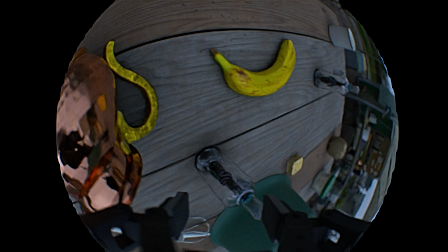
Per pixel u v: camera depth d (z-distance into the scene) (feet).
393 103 3.903
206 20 0.552
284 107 0.982
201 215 0.929
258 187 1.077
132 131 0.470
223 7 0.558
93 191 0.228
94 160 0.219
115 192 0.293
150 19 0.432
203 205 0.904
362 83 9.208
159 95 0.578
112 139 0.294
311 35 0.923
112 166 0.299
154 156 0.648
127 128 0.450
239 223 0.952
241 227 0.932
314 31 0.929
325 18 0.977
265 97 0.867
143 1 0.366
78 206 0.412
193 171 0.783
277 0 0.669
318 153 1.583
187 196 0.356
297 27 0.823
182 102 0.639
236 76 0.645
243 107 0.811
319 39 0.999
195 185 0.819
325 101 1.302
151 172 0.677
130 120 0.544
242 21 0.633
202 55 0.610
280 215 0.249
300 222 0.197
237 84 0.659
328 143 1.688
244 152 0.923
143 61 0.494
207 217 0.966
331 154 1.637
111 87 0.266
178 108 0.639
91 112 0.194
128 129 0.454
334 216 0.186
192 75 0.621
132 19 0.388
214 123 0.754
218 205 0.975
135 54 0.465
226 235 0.978
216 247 1.215
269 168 1.119
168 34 0.502
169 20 0.476
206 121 0.729
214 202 0.944
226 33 0.622
